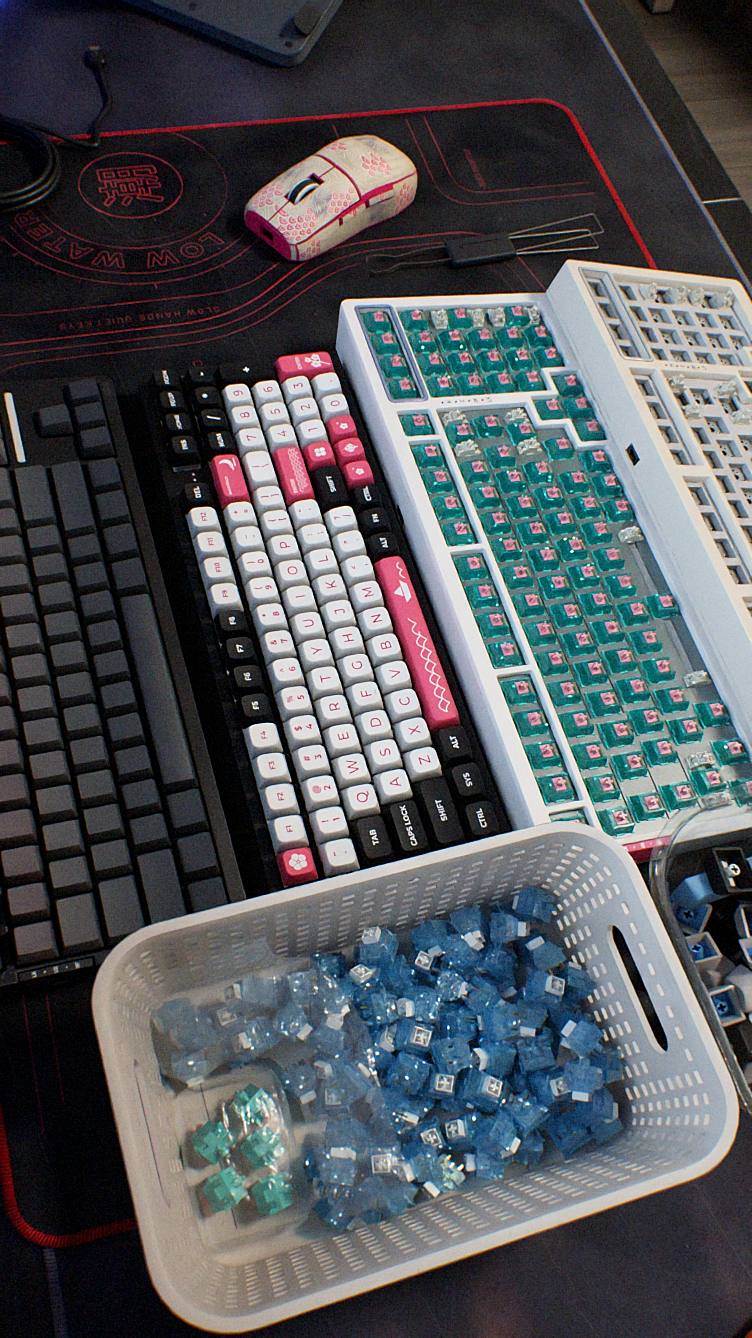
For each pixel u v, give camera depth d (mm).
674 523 629
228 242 757
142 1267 477
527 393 680
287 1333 471
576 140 843
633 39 921
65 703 556
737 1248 504
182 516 629
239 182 785
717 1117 440
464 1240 407
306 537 619
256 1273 449
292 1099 508
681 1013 457
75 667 565
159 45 851
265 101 834
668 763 578
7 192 735
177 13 852
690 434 657
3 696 545
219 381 669
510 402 673
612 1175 444
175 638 590
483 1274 489
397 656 593
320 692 577
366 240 771
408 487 626
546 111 856
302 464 642
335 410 663
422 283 758
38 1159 488
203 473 644
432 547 608
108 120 806
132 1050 454
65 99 812
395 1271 398
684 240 810
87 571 591
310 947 522
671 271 794
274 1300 397
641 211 820
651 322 713
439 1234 427
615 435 670
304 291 743
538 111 855
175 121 813
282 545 615
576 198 813
